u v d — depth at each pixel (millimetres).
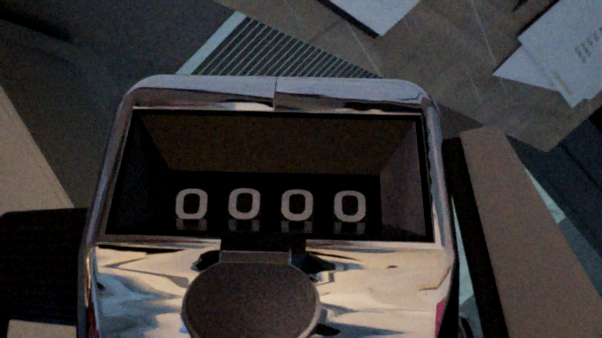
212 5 2223
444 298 92
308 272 92
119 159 101
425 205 97
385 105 108
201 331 82
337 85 112
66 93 1801
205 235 94
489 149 103
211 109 107
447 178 101
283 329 82
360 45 685
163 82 112
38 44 1868
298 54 2566
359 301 92
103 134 1796
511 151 102
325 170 105
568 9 814
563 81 930
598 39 899
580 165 2763
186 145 106
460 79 815
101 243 93
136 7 2088
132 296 92
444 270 92
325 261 92
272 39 2449
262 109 107
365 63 708
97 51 2128
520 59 845
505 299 90
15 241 106
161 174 104
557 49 864
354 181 107
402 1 650
